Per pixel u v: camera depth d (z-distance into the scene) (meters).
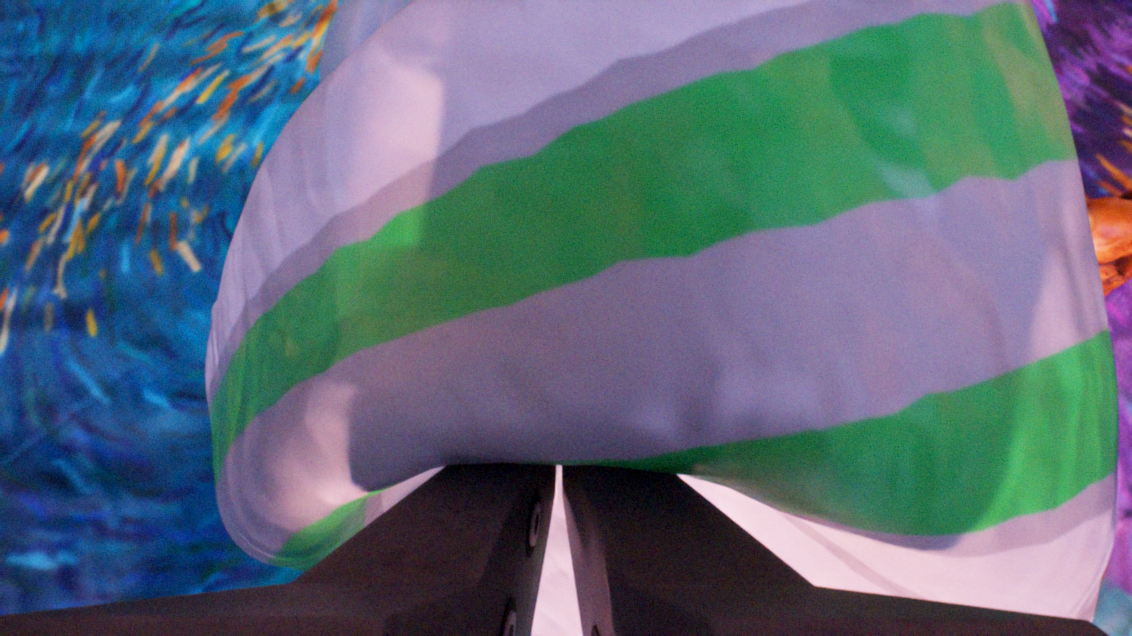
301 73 0.291
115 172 0.276
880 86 0.073
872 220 0.070
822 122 0.072
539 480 0.084
